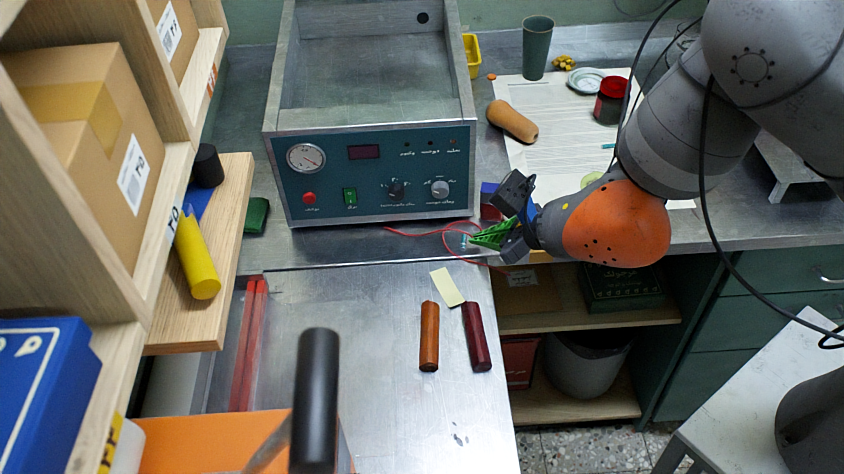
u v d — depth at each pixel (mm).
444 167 1138
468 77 1140
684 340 1510
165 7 658
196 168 844
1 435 373
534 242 1048
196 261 731
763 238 1195
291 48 1258
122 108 525
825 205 1242
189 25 724
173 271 783
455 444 951
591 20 1616
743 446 963
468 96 1103
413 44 1354
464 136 1088
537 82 1541
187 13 720
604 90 1364
